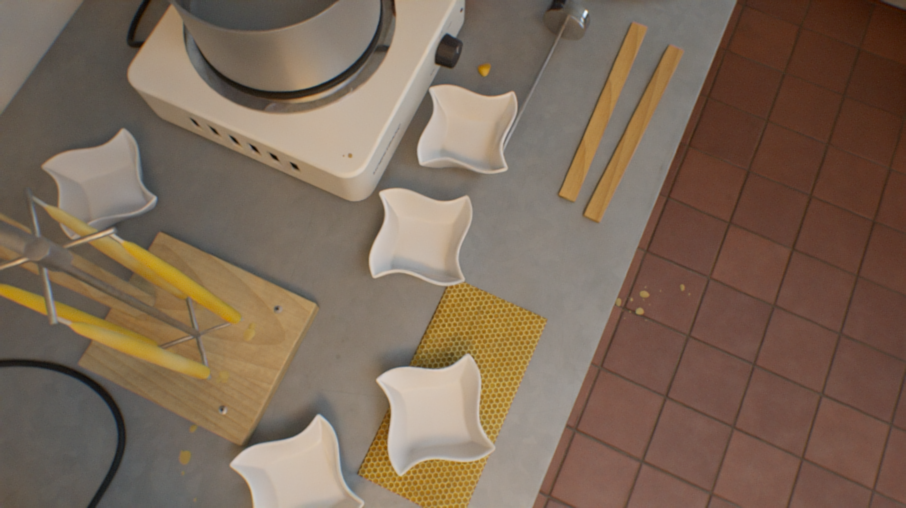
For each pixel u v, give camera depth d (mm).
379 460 592
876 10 1784
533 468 592
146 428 601
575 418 1483
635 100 696
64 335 625
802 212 1622
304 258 647
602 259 647
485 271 643
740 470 1452
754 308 1554
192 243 651
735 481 1445
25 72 703
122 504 583
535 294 637
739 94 1713
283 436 599
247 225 656
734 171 1652
